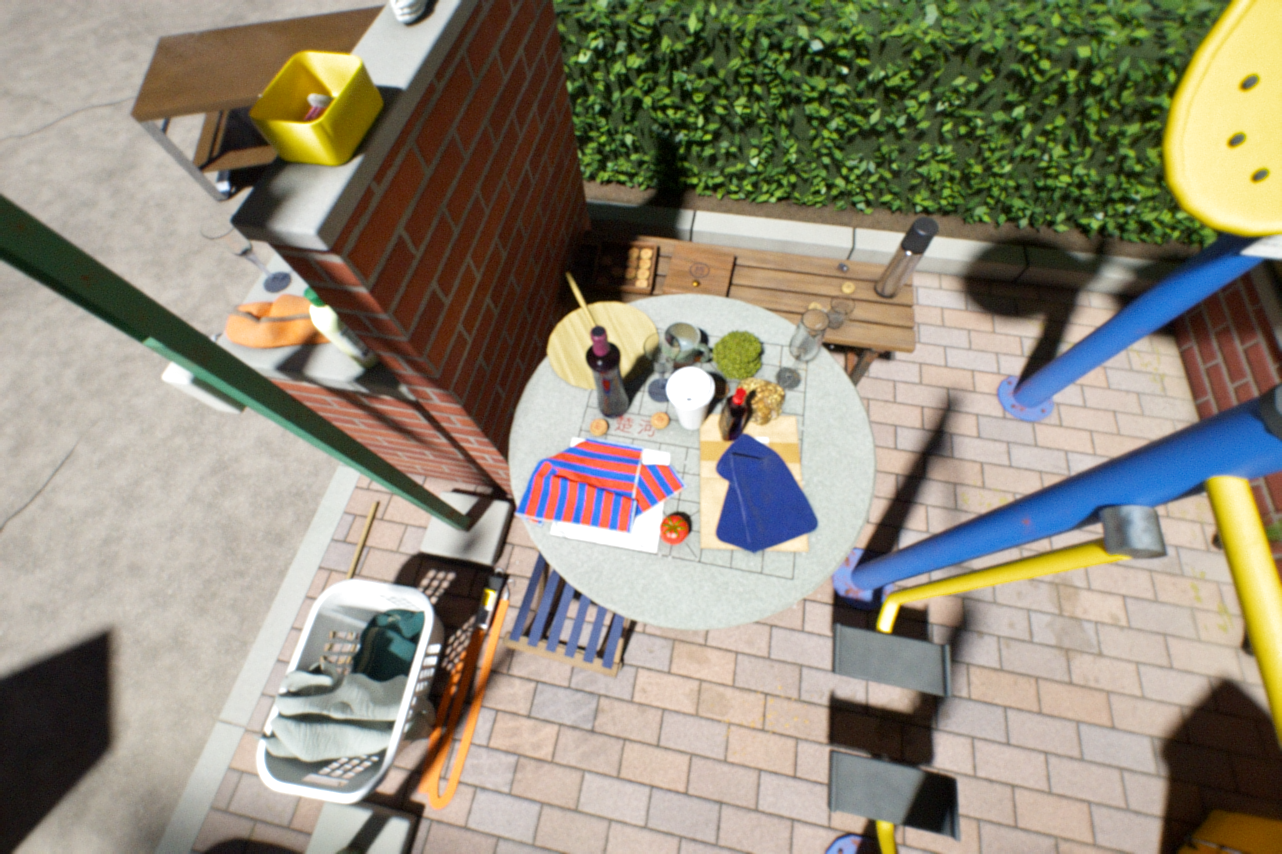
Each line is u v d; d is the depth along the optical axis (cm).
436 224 87.4
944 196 202.9
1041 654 150.8
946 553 108.0
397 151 74.5
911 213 216.8
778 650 153.6
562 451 104.7
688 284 155.2
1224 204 85.3
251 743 147.7
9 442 193.4
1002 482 173.6
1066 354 161.9
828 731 144.2
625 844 134.8
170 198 249.0
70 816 141.6
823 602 159.0
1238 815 127.6
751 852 133.2
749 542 95.2
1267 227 85.6
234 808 141.1
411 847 136.1
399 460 167.4
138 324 61.2
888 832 118.5
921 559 117.8
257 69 216.4
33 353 211.1
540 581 144.9
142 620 163.6
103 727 150.8
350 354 101.0
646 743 144.5
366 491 180.0
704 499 99.9
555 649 129.0
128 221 243.0
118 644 160.7
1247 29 72.4
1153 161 175.6
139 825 140.2
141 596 166.9
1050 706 145.0
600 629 130.6
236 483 183.0
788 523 97.1
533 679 152.5
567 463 102.9
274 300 115.6
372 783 121.5
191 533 175.5
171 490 182.7
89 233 240.4
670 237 222.0
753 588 92.9
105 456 189.4
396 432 139.4
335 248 65.6
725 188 218.8
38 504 182.1
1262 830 120.3
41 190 254.7
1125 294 204.0
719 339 111.2
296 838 137.7
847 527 97.1
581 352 115.7
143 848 137.9
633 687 150.6
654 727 146.1
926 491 173.2
